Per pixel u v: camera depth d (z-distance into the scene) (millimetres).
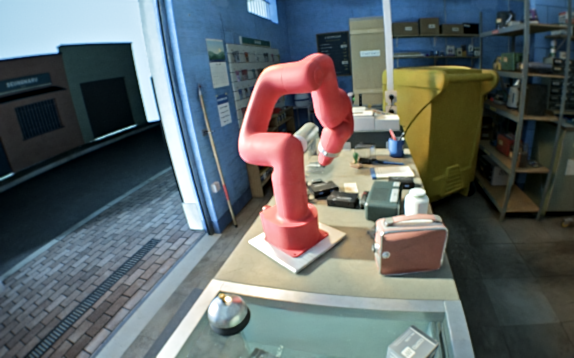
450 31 3546
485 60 3775
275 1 3779
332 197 884
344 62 4385
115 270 2060
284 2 4183
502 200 2235
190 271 2023
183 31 1885
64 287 1848
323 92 723
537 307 1274
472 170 2426
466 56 3652
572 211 2006
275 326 617
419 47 3989
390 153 1261
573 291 1286
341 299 522
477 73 1915
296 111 4955
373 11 3931
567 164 1811
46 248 2439
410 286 527
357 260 627
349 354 601
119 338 1411
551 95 1996
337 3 4008
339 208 867
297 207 644
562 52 1743
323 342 602
